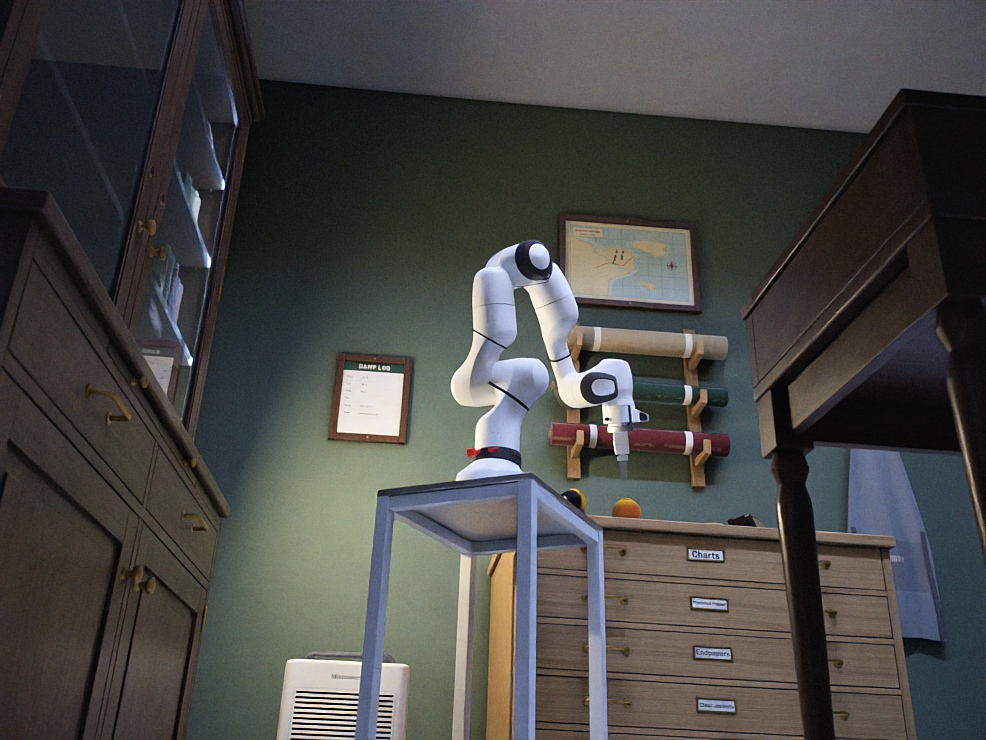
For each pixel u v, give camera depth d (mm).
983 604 3106
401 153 3684
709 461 3240
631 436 3137
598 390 2429
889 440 1393
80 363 1252
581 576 2344
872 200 1108
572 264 3519
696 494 3185
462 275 3474
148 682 1729
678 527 2399
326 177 3607
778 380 1367
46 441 1158
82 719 1385
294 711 2428
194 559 2005
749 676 2274
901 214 1038
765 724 2230
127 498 1502
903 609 3029
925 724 2928
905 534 3152
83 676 1369
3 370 1032
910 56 3511
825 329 1217
